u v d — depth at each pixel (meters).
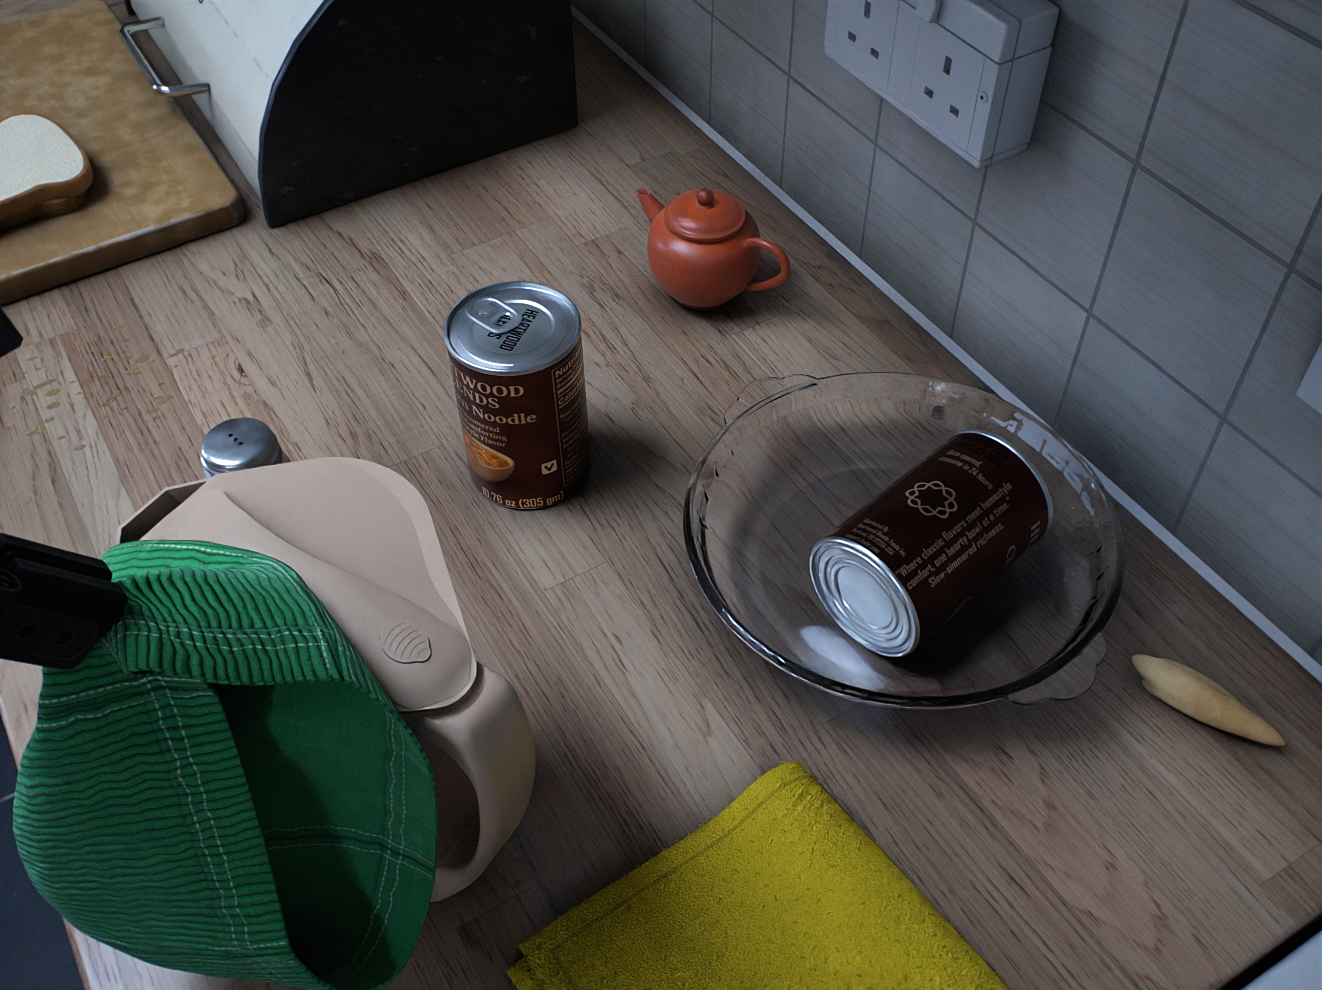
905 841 0.633
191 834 0.455
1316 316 0.608
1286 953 0.701
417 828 0.485
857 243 0.922
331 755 0.474
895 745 0.669
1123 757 0.663
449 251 0.945
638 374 0.856
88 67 1.077
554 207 0.980
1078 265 0.734
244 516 0.502
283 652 0.427
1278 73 0.575
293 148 0.930
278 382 0.854
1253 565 0.707
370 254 0.943
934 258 0.850
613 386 0.849
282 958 0.471
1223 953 0.595
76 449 0.814
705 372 0.857
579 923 0.592
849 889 0.589
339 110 0.929
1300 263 0.604
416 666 0.473
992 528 0.677
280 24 0.908
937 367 0.859
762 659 0.705
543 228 0.962
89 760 0.433
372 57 0.916
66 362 0.868
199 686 0.435
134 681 0.432
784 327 0.886
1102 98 0.670
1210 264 0.651
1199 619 0.720
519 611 0.728
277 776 0.480
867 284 0.916
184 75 1.065
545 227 0.963
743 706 0.685
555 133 1.046
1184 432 0.713
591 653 0.708
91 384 0.854
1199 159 0.631
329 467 0.547
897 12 0.727
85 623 0.396
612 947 0.584
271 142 0.917
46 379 0.857
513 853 0.630
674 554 0.754
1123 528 0.765
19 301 0.911
